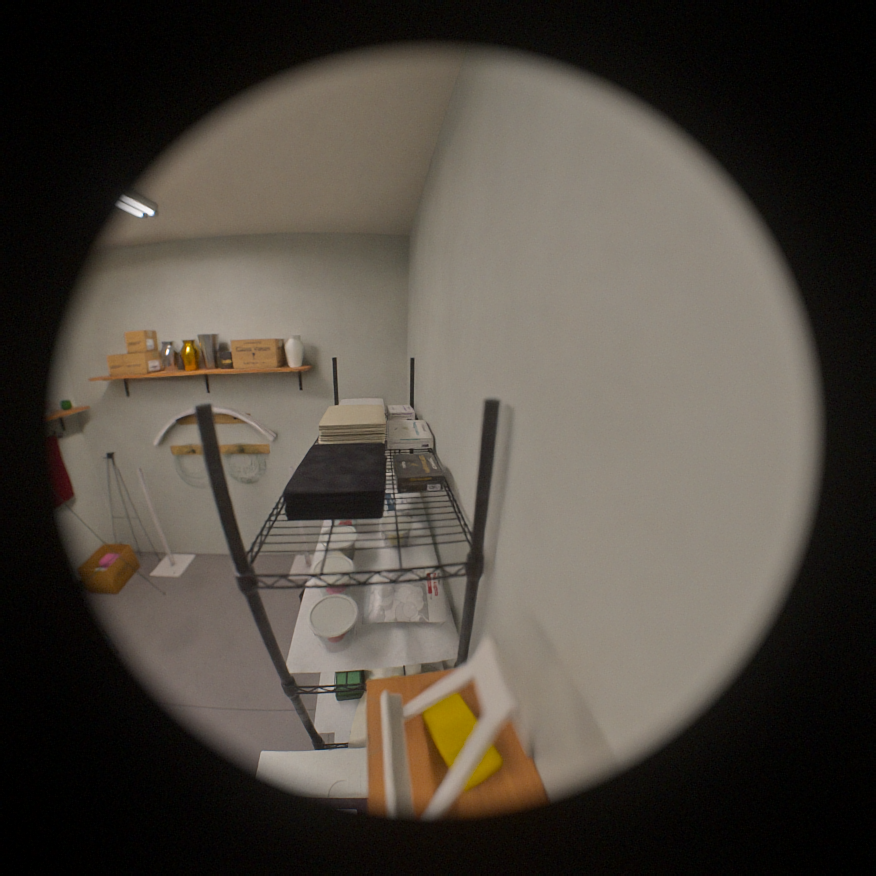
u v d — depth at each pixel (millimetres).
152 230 1371
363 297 1984
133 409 1869
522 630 375
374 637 672
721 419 135
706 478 144
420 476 716
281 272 1826
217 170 937
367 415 990
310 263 1846
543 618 323
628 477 207
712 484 140
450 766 291
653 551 180
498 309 450
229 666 1422
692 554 150
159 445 1994
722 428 134
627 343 203
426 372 1226
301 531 2241
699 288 140
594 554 242
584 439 260
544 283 313
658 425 179
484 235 491
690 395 154
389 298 2019
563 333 285
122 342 1712
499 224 422
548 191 282
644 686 169
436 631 699
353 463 693
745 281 114
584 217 233
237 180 1042
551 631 303
